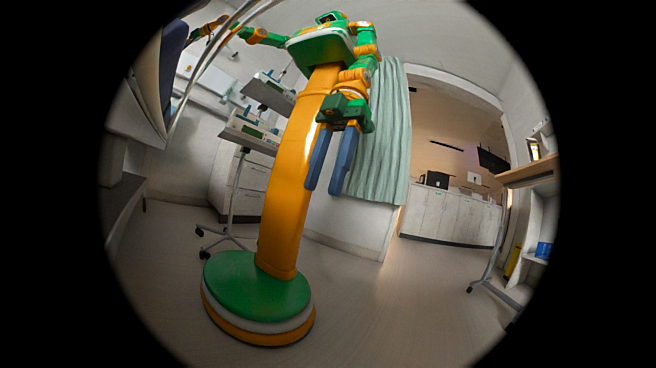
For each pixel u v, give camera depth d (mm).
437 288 566
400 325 305
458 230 1849
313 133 397
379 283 725
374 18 584
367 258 1147
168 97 116
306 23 838
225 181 980
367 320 374
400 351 140
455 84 887
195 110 778
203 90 749
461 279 580
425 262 1116
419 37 614
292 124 425
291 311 238
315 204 1441
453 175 4816
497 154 1590
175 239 395
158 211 445
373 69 254
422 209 2279
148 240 170
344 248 1245
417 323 285
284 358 123
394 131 1057
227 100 1081
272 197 410
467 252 1358
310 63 427
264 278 345
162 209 515
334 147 1451
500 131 945
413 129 3113
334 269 864
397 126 1032
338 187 184
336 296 555
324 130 218
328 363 128
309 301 337
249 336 138
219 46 109
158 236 274
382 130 1102
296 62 429
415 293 566
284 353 146
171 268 205
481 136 1661
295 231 390
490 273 408
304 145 396
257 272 362
